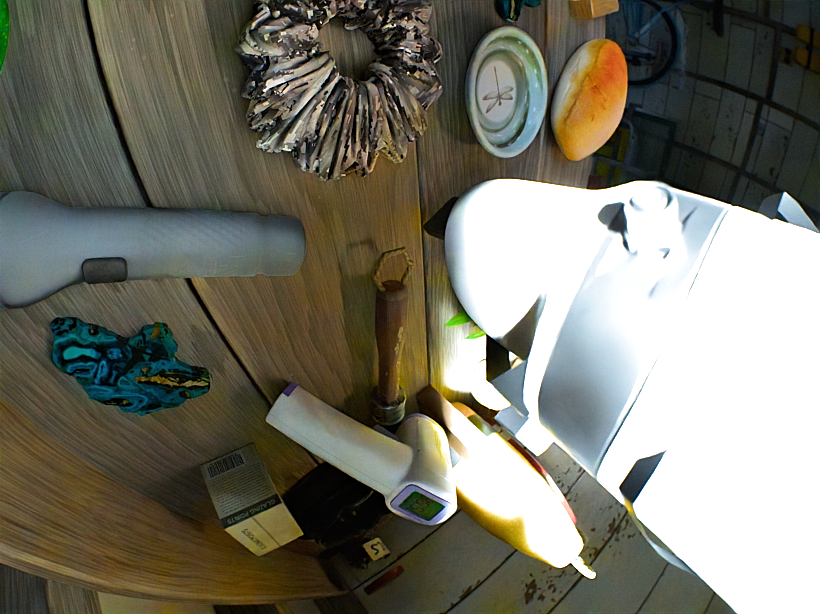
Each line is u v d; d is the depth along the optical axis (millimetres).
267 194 140
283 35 81
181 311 139
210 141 109
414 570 605
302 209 157
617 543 555
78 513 95
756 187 1137
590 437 51
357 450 192
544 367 60
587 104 198
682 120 1395
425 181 197
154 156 96
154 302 127
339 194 165
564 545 275
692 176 1552
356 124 129
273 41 82
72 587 65
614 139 1422
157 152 96
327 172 133
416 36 113
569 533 284
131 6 53
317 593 349
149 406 143
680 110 1365
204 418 181
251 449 216
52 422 104
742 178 1207
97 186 84
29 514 61
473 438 301
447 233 96
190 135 102
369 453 194
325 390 247
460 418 319
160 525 165
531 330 71
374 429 235
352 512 418
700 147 1385
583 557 556
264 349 188
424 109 145
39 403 96
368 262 206
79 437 120
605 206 53
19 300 57
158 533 156
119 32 56
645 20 1138
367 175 169
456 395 429
